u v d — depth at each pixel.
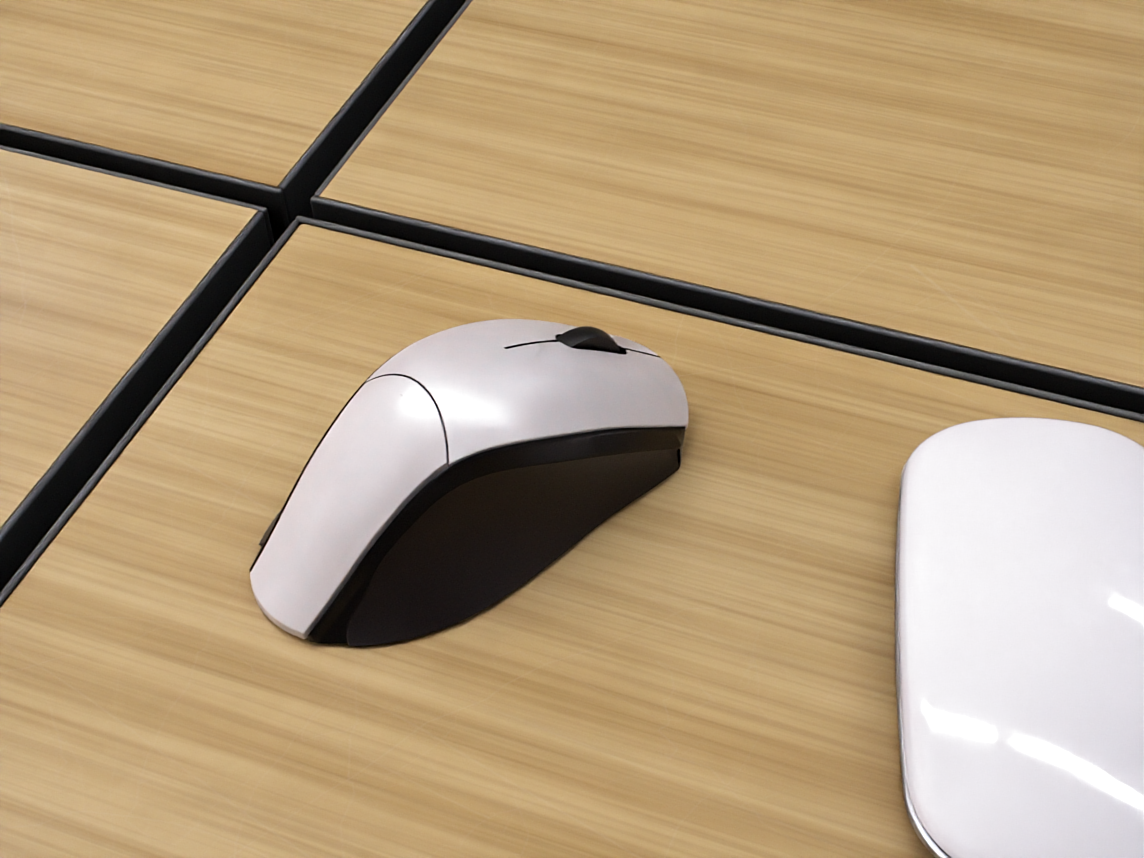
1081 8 0.531
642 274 0.464
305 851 0.358
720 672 0.382
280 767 0.371
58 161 0.506
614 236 0.475
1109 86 0.506
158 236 0.483
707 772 0.366
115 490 0.424
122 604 0.401
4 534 0.417
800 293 0.457
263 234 0.490
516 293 0.462
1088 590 0.364
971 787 0.345
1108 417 0.424
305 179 0.504
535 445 0.386
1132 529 0.376
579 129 0.505
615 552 0.404
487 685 0.382
